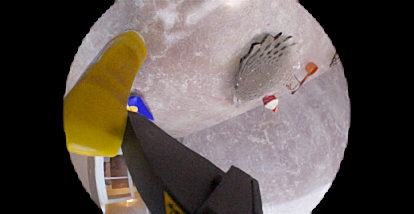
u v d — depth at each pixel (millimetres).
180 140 604
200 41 111
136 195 2130
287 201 194
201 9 69
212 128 527
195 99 248
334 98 171
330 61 135
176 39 100
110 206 834
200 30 95
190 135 607
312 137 228
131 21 54
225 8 70
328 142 167
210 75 180
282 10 57
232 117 476
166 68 139
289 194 205
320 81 231
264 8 63
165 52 113
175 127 418
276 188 252
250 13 74
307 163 210
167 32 87
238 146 415
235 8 69
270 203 235
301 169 219
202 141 540
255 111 415
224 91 243
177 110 279
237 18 83
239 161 389
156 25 73
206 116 379
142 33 75
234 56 146
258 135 377
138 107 165
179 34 94
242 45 126
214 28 95
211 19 83
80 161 310
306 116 265
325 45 83
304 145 243
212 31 99
